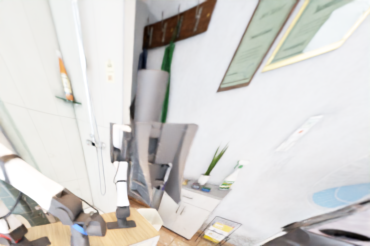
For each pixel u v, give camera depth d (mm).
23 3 1118
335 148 1149
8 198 1311
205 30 1278
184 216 1710
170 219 1898
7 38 1109
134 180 236
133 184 248
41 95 1277
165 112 1597
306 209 1330
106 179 1665
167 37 1427
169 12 1395
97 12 967
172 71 1478
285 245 465
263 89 1198
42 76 1248
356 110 1078
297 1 1068
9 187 1408
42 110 1312
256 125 1266
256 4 1145
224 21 1227
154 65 1561
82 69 1102
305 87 1120
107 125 1243
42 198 282
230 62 1240
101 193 1780
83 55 1044
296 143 1205
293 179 1283
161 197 1996
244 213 1575
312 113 1137
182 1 1335
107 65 1030
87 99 1193
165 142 213
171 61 1401
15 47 1135
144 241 678
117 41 937
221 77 1294
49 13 1193
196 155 1598
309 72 1102
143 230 711
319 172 1215
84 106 1342
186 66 1405
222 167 1497
